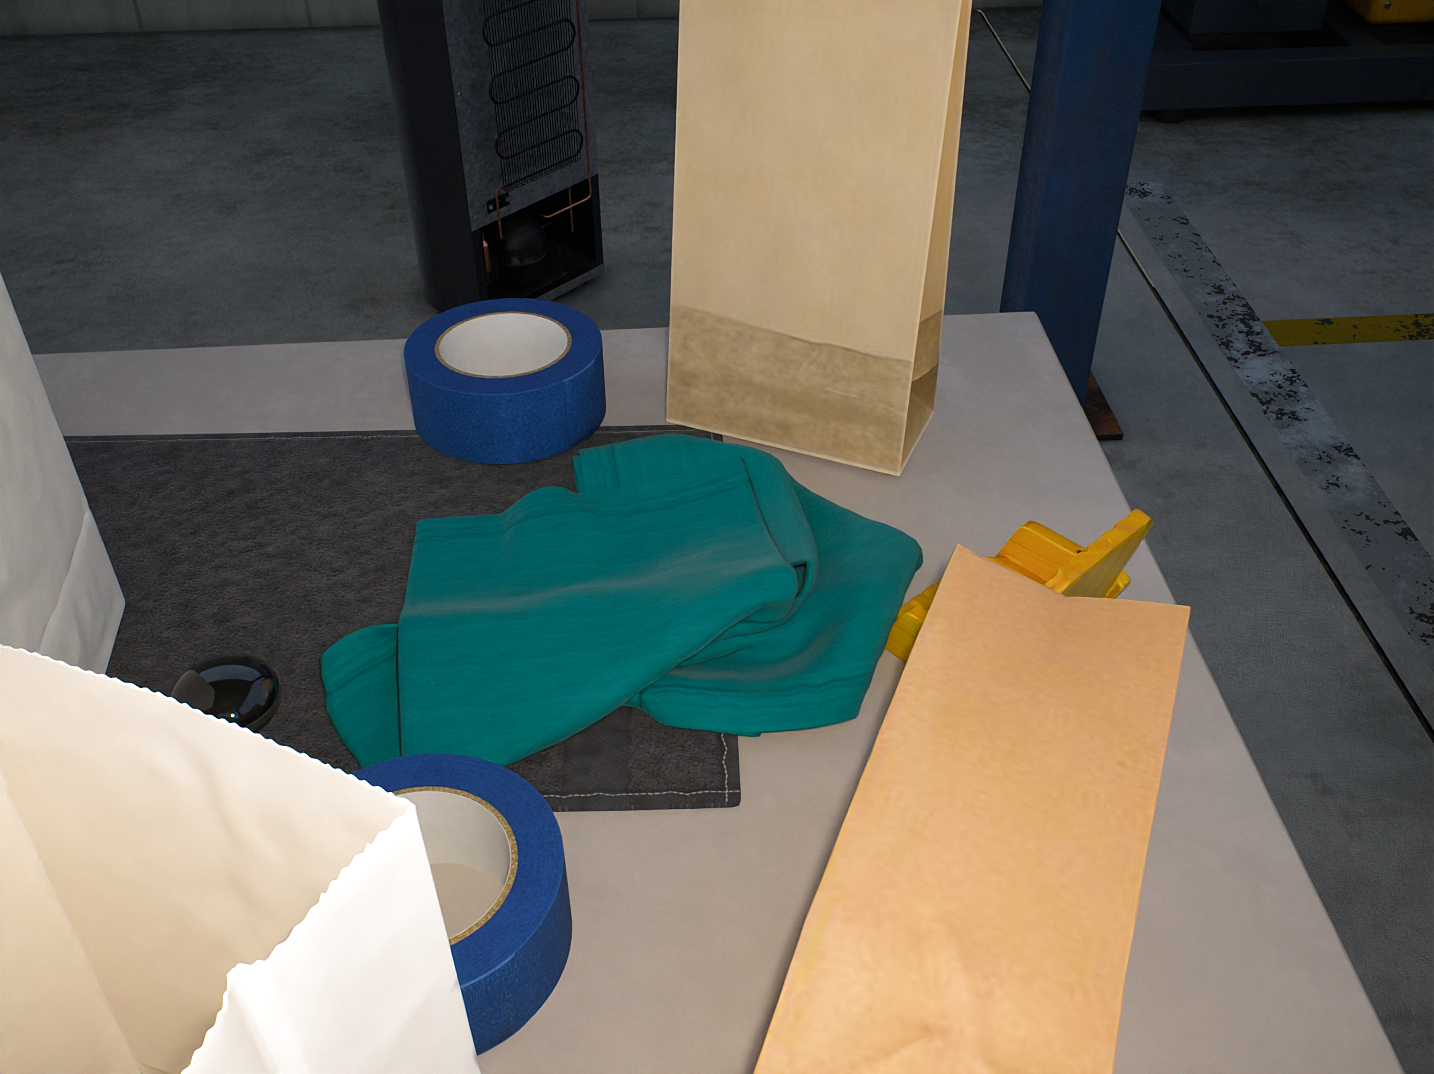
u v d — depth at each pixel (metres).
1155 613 0.551
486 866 0.610
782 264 0.783
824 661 0.681
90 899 0.413
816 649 0.693
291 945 0.281
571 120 2.305
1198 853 0.622
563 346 0.874
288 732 0.672
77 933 0.432
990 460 0.846
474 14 2.066
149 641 0.720
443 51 2.067
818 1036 0.403
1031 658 0.528
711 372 0.840
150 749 0.347
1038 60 1.917
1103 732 0.498
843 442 0.829
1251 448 2.146
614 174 2.868
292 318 2.432
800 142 0.741
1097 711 0.506
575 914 0.597
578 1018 0.560
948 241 0.807
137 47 3.401
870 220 0.751
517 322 0.886
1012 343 0.948
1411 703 1.736
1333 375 2.295
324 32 3.479
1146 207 2.753
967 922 0.432
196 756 0.340
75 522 0.677
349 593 0.748
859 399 0.810
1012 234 2.090
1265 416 2.203
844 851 0.451
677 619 0.672
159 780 0.354
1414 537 1.975
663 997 0.567
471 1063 0.366
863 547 0.745
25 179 2.847
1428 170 2.881
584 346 0.849
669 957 0.581
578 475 0.806
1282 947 0.585
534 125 2.248
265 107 3.126
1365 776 1.641
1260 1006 0.564
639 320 2.427
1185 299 2.482
